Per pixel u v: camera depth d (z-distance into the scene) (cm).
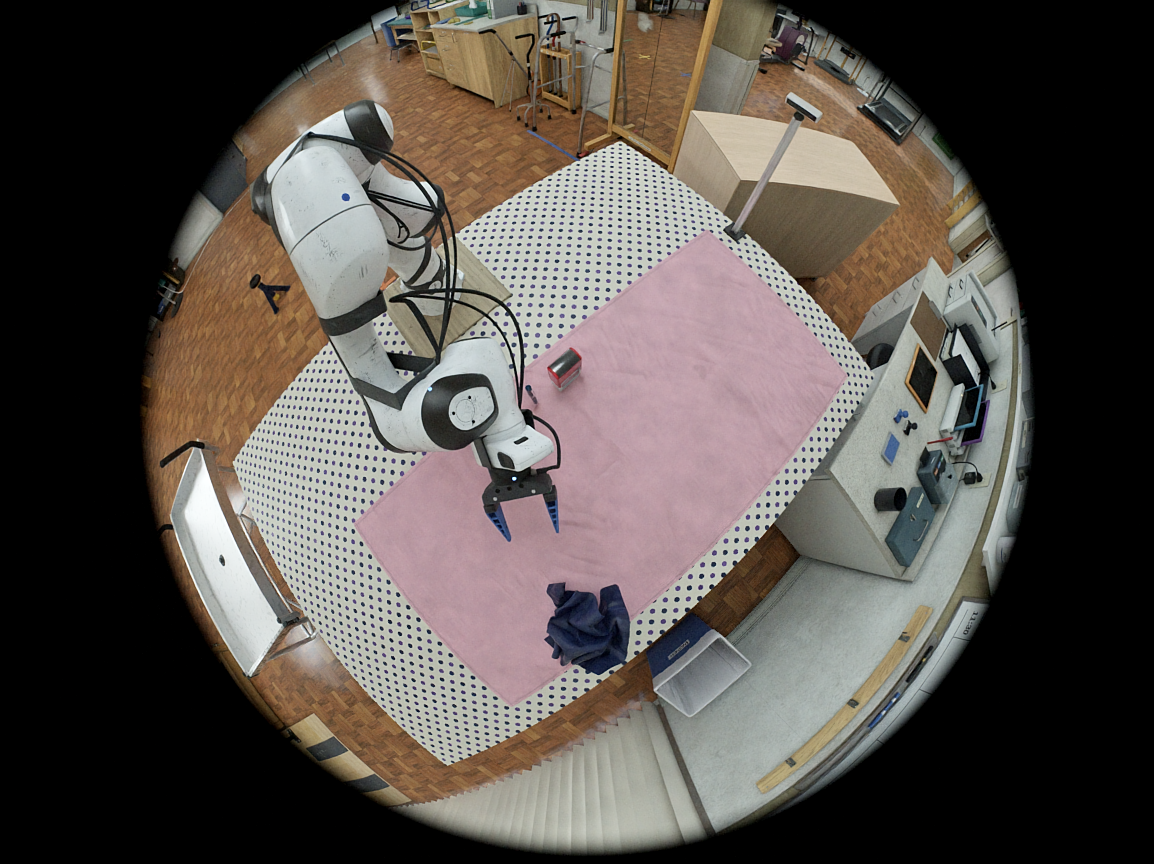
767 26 83.0
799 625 115.4
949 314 103.2
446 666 71.9
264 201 23.9
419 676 70.5
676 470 84.6
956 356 92.5
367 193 42.7
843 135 247.5
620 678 143.0
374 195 43.9
